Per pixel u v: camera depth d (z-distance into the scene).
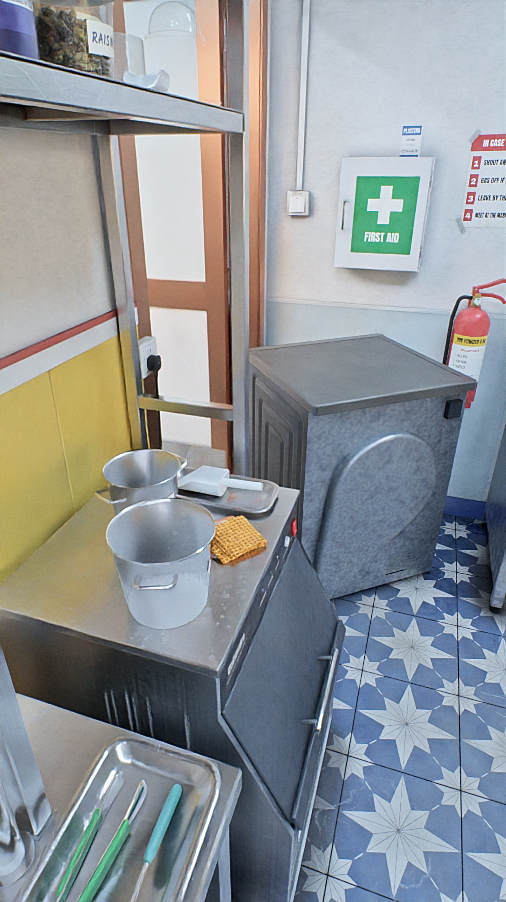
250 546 1.010
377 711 1.620
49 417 1.042
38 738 0.761
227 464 2.601
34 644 0.910
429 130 1.893
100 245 1.129
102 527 1.088
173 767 0.716
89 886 0.583
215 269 2.186
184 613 0.842
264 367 1.887
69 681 0.927
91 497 1.226
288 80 1.963
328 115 1.971
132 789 0.698
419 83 1.843
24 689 0.988
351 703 1.644
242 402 1.198
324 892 1.218
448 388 1.711
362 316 2.252
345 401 1.592
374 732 1.560
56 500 1.102
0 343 0.901
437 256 2.063
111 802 0.677
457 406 1.780
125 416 1.319
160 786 0.702
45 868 0.607
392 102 1.891
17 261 0.911
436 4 1.737
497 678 1.723
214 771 0.700
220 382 2.412
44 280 0.981
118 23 1.065
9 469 0.957
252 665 0.956
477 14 1.716
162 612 0.826
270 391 1.885
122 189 1.098
